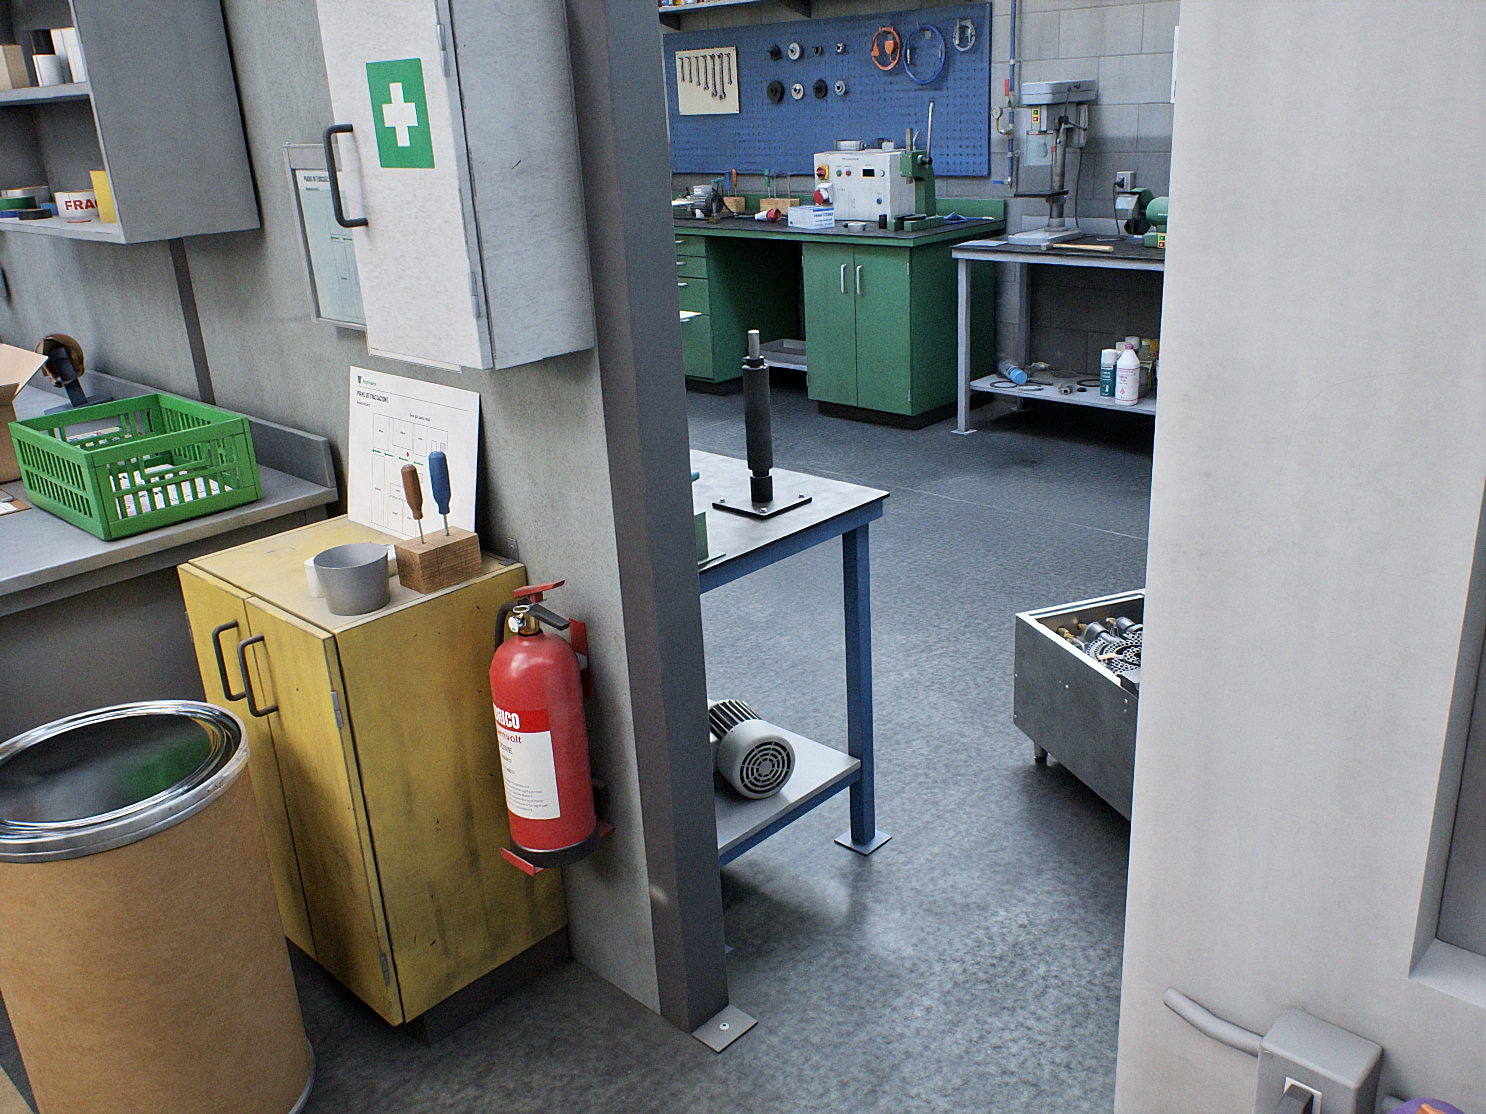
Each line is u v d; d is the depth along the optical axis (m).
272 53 2.278
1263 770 0.865
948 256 5.837
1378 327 0.733
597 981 2.391
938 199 6.249
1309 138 0.730
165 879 1.829
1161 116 5.394
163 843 1.815
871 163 6.139
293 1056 2.106
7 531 2.375
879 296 5.809
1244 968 0.921
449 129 1.638
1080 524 4.621
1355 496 0.769
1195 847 0.921
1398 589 0.767
